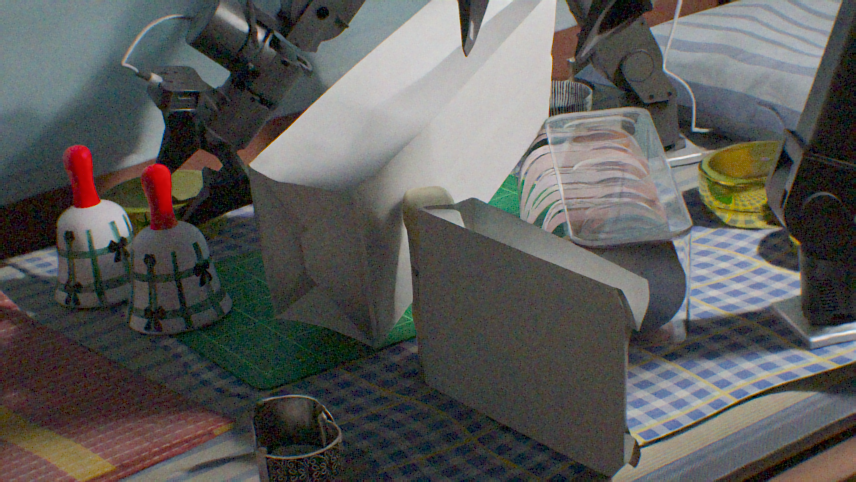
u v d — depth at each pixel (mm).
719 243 1905
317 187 1669
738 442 1587
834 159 1632
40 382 1770
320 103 1745
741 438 1588
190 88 1970
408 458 1569
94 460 1611
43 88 2144
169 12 2211
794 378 1619
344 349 1770
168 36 2217
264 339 1811
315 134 1721
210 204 2032
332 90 1757
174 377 1765
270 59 1989
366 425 1631
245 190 1990
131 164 2227
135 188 2108
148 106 2223
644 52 2069
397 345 1773
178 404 1697
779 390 1619
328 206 1674
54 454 1629
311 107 1742
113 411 1694
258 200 1718
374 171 1669
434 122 1712
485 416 1622
